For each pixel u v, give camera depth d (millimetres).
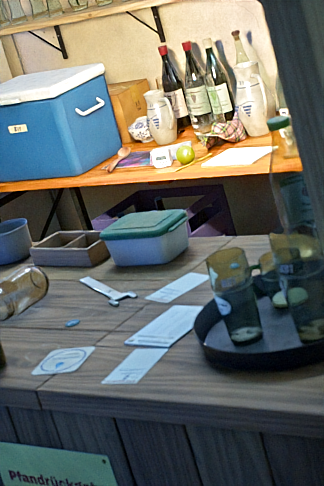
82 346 2095
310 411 1625
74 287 2415
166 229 2361
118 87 4447
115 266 2468
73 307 2302
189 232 4027
